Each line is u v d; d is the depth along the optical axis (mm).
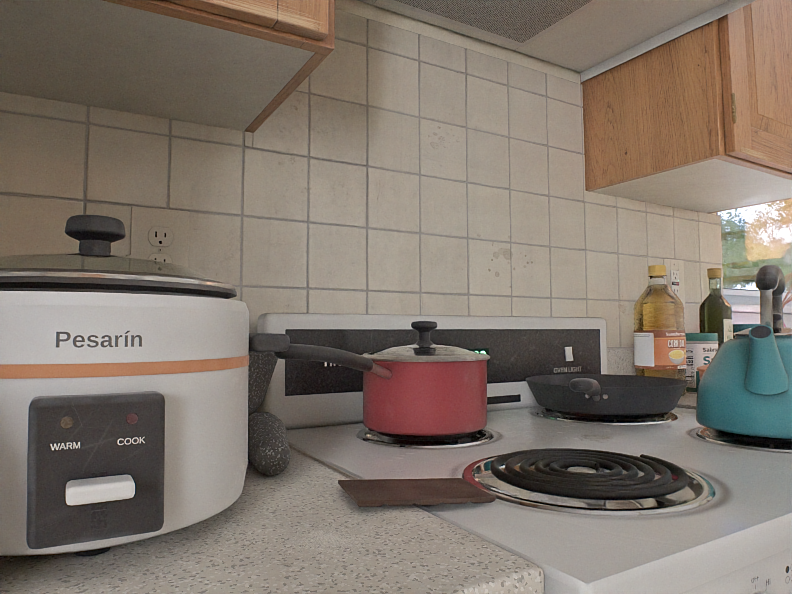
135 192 820
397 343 956
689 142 1077
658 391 878
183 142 857
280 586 314
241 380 430
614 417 909
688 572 369
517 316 1108
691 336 1264
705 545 384
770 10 1117
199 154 869
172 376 362
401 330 961
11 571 328
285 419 853
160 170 839
